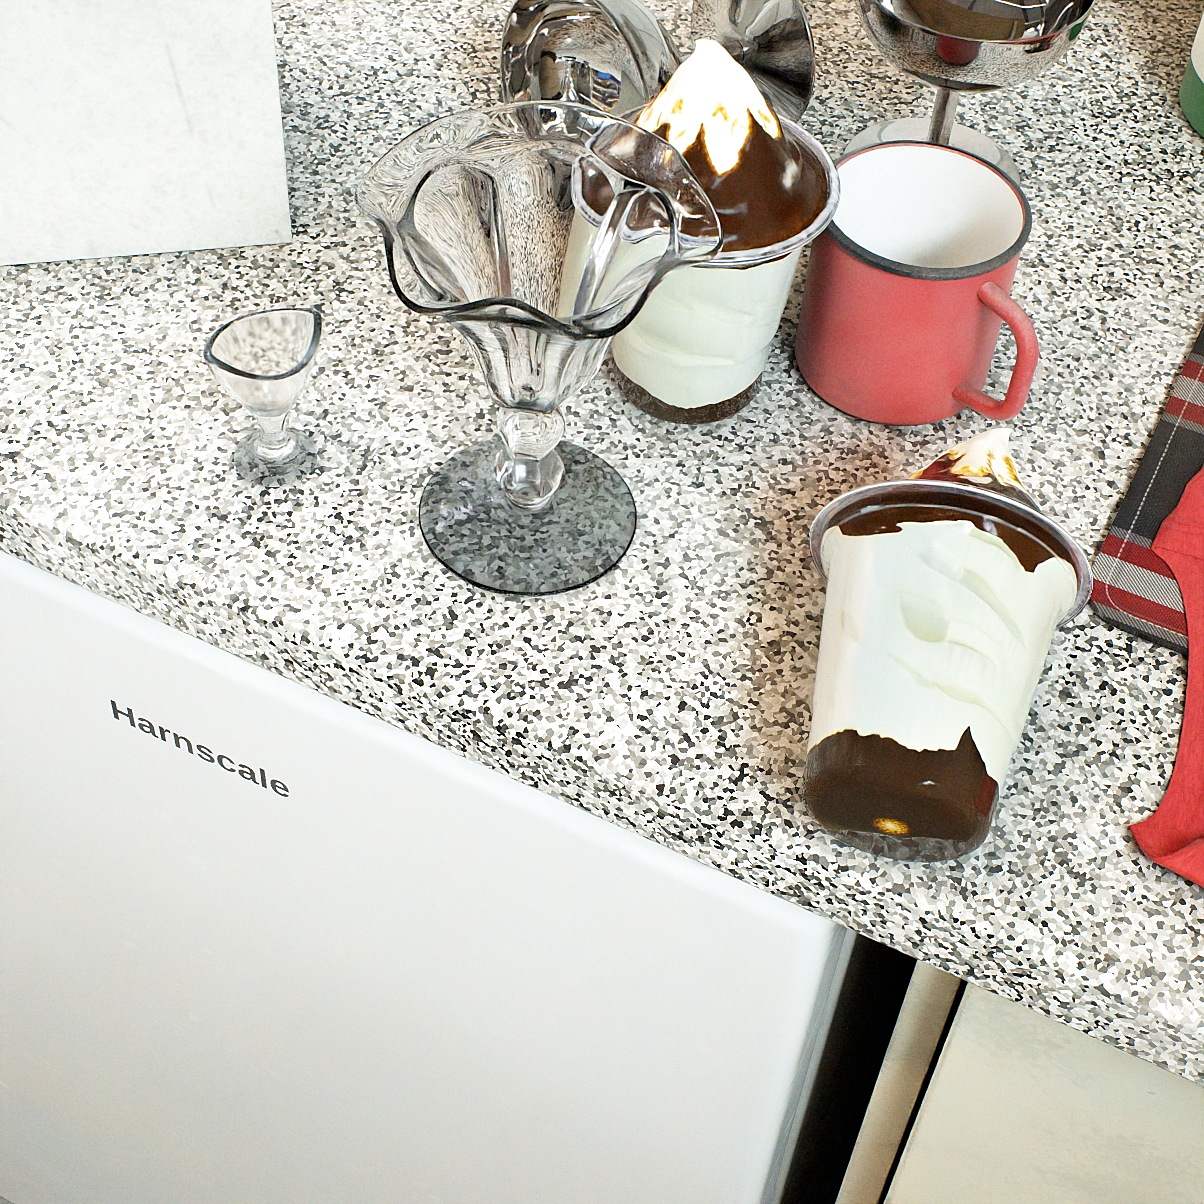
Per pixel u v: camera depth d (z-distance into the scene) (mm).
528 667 702
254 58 775
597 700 694
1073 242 875
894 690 619
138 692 816
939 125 875
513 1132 944
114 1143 1236
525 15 854
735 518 755
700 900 725
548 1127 922
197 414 777
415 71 934
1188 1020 624
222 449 765
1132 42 981
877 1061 1425
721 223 697
